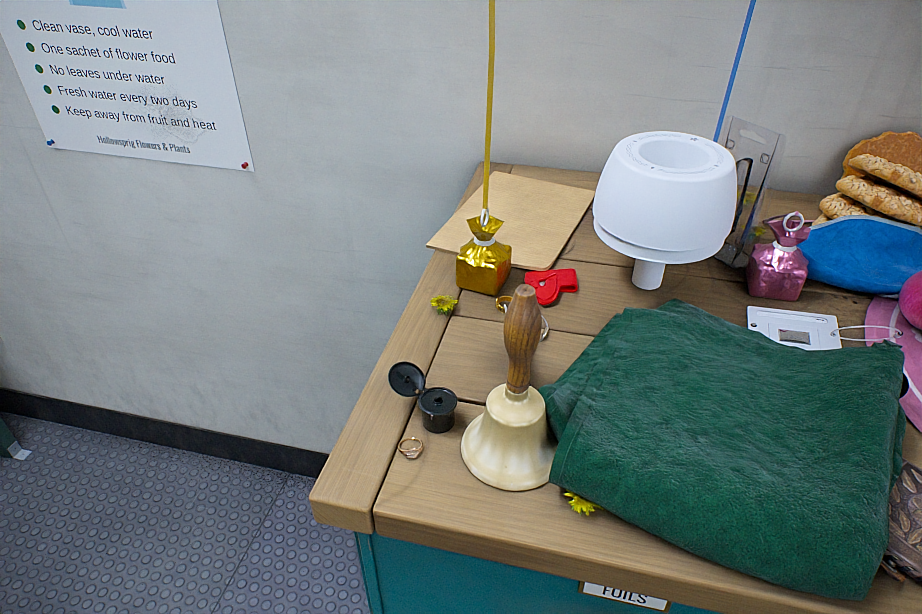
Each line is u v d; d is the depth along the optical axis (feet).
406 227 3.406
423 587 1.860
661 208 1.851
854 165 2.311
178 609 4.259
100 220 3.943
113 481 5.082
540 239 2.450
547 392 1.701
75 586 4.393
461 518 1.505
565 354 1.955
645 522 1.417
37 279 4.450
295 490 5.000
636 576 1.419
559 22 2.598
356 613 4.228
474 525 1.490
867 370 1.625
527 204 2.672
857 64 2.428
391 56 2.857
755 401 1.650
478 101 2.885
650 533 1.470
